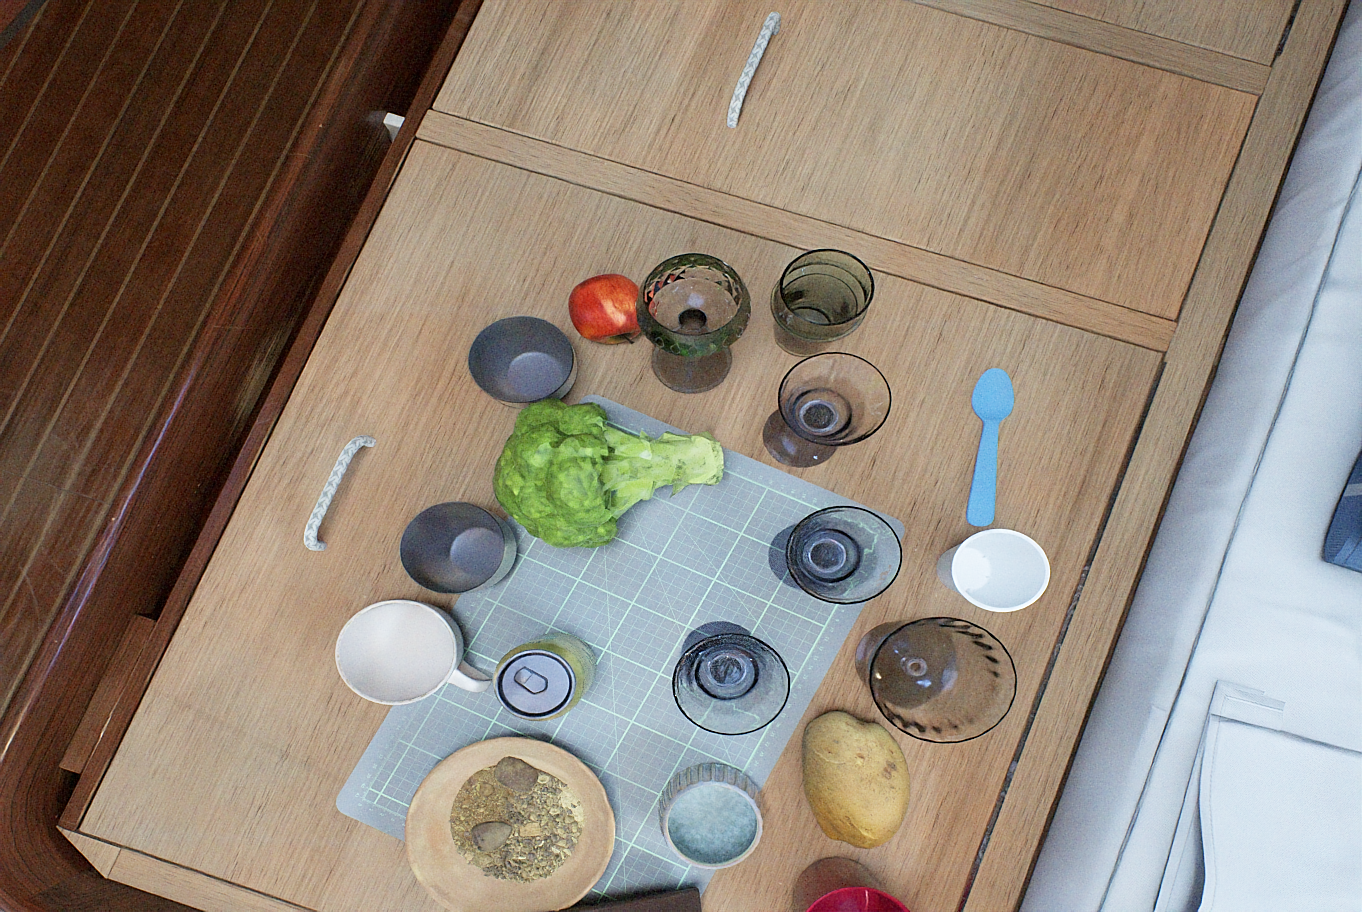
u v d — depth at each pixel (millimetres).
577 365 783
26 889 679
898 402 775
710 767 719
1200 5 816
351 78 752
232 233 1287
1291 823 596
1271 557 637
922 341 781
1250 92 807
